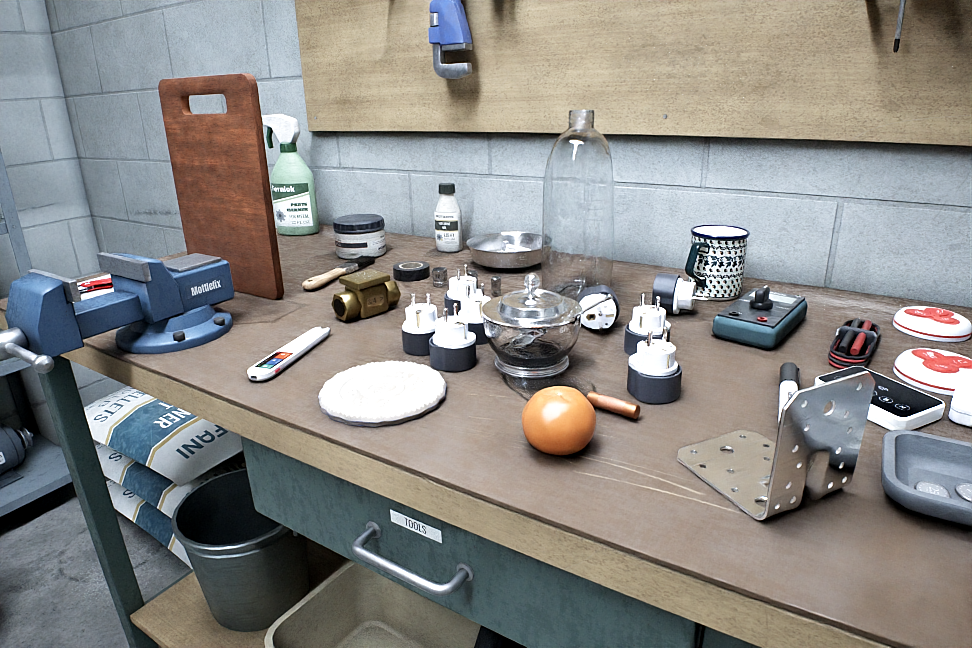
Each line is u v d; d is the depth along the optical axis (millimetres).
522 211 1175
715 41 884
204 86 872
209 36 1500
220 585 1136
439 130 1195
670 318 818
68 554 1659
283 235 1377
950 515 403
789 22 825
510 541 473
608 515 445
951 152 786
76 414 1081
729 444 521
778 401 596
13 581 1559
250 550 1109
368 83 1253
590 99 1014
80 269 2128
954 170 791
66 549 1679
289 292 975
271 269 917
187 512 1219
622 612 462
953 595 357
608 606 467
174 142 954
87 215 2117
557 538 445
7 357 641
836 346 690
